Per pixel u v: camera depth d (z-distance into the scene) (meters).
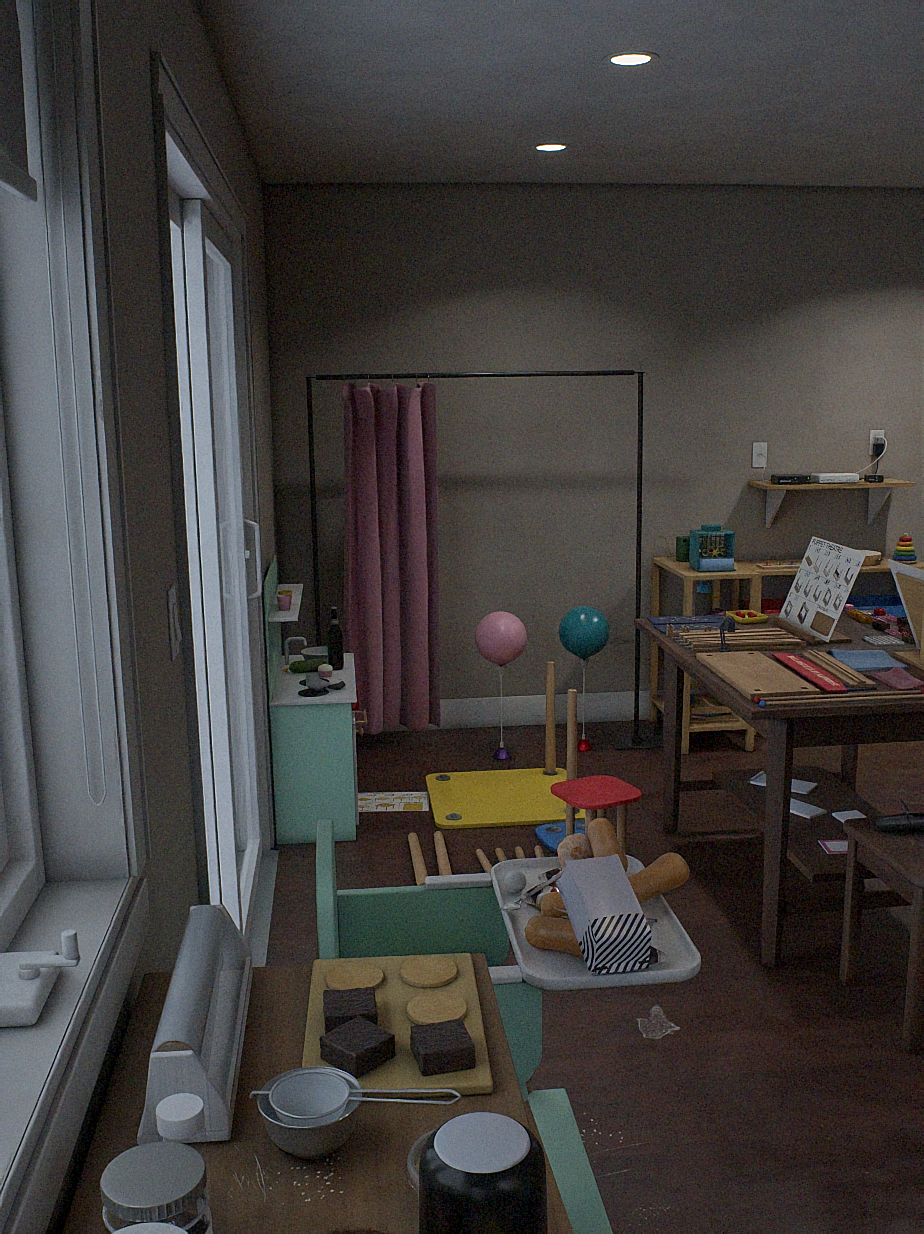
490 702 5.465
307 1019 1.325
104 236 1.385
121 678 1.434
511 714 5.486
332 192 4.974
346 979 1.398
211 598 2.963
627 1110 2.560
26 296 1.333
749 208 5.166
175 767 1.917
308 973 1.456
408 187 5.002
